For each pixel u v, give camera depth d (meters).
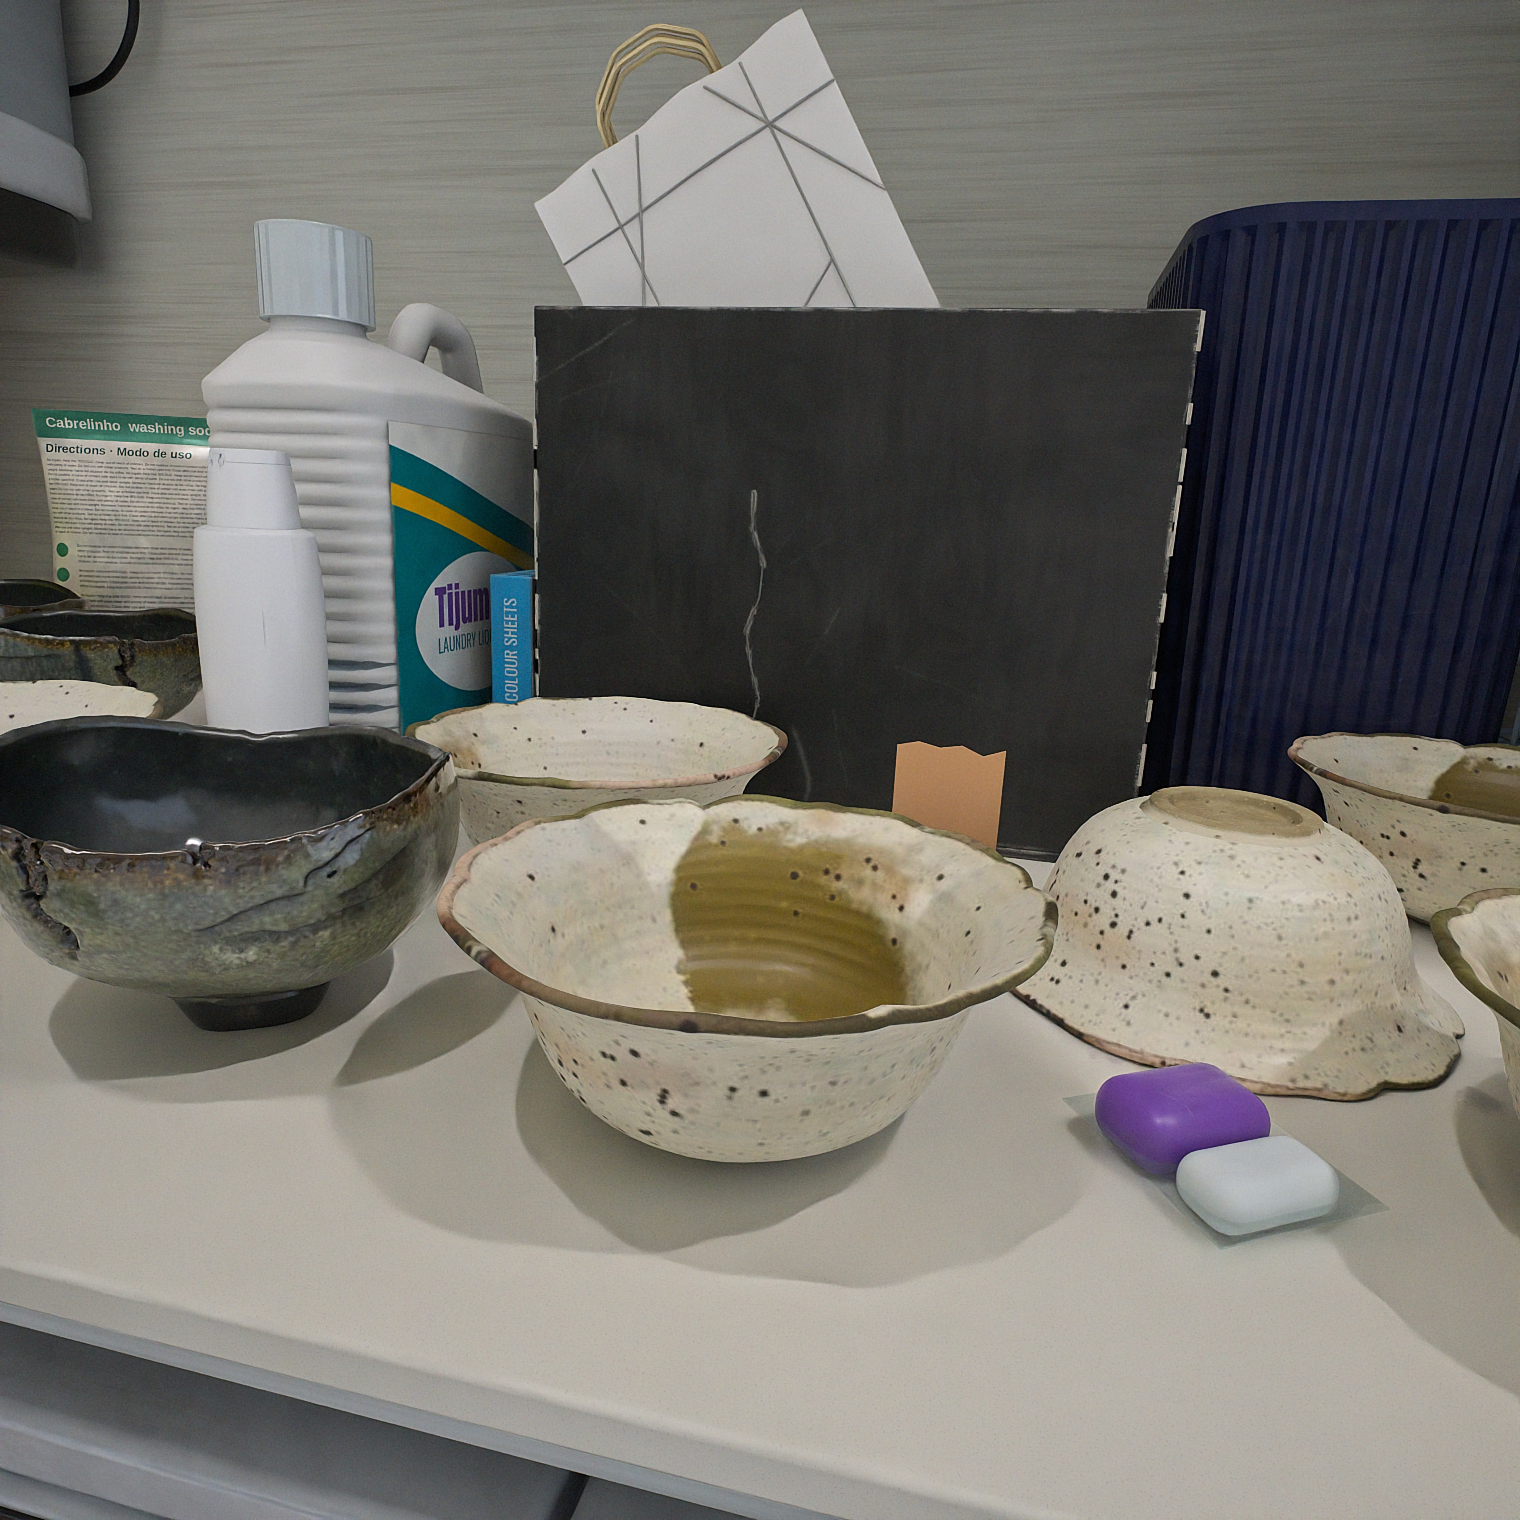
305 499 0.466
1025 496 0.442
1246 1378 0.193
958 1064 0.298
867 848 0.317
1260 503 0.491
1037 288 0.730
